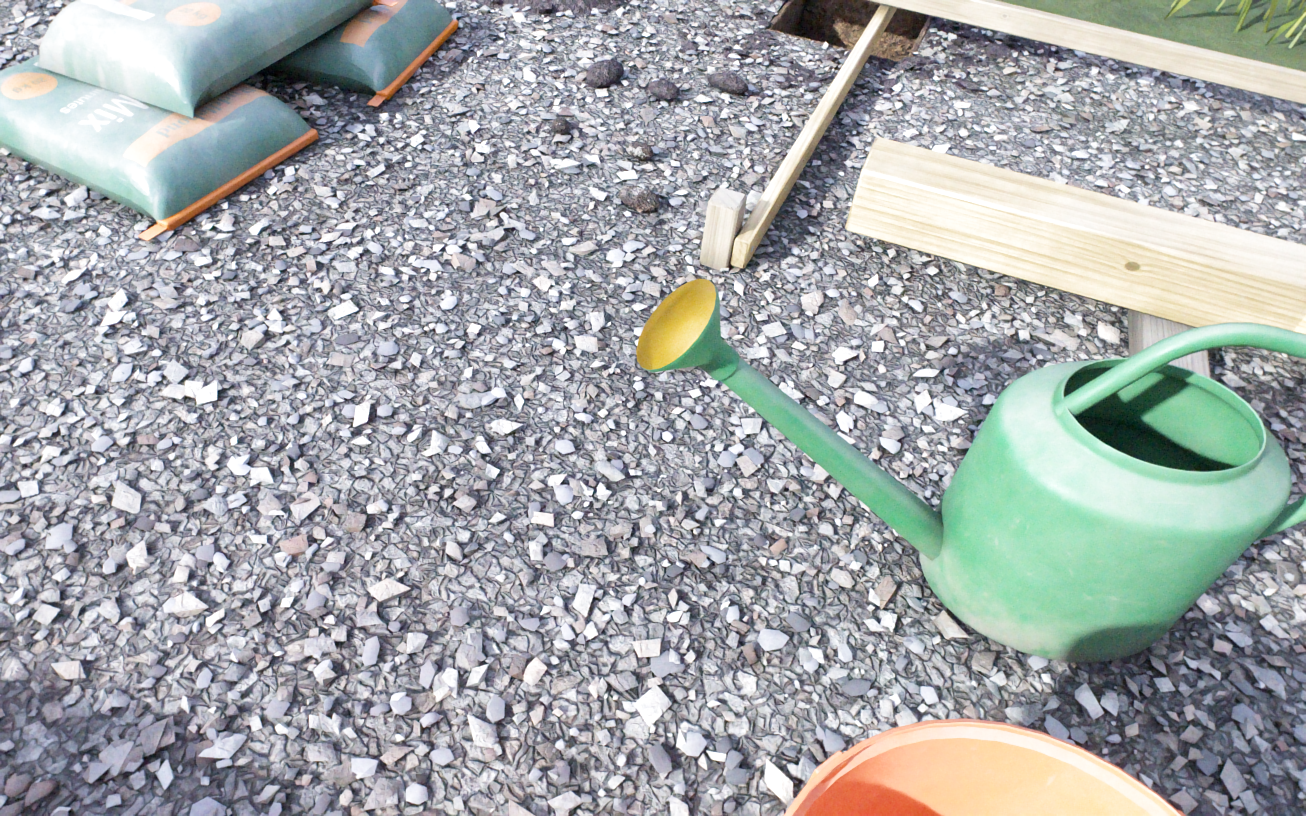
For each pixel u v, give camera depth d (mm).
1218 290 1147
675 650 885
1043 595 834
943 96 1677
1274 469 771
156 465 986
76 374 1077
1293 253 1150
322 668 843
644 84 1624
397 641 874
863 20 2010
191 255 1230
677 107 1587
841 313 1232
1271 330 701
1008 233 1201
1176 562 766
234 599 883
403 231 1298
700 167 1467
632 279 1254
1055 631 862
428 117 1504
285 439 1032
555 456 1042
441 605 903
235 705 814
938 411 1124
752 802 793
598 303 1224
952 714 860
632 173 1434
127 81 1311
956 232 1228
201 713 814
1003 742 570
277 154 1382
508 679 853
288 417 1054
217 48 1311
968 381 1158
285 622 877
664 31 1788
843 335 1211
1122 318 1274
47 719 801
